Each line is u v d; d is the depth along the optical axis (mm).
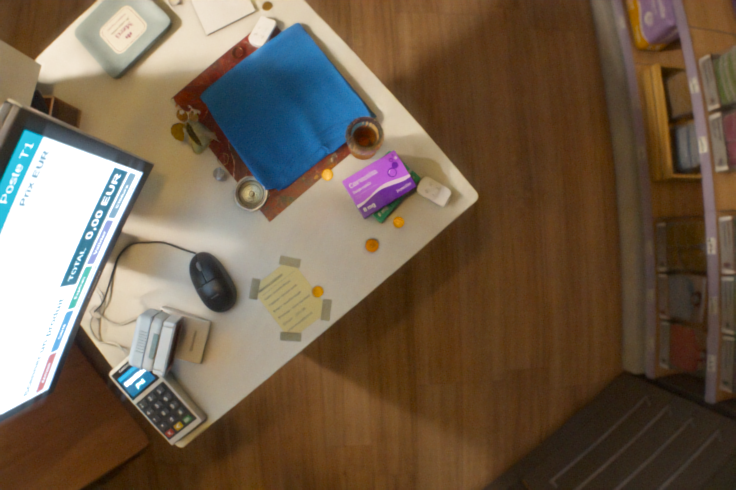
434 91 1833
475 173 1825
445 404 1804
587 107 1832
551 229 1820
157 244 799
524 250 1818
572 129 1830
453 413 1803
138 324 668
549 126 1830
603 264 1817
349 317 1813
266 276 798
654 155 1598
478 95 1833
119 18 805
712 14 1277
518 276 1816
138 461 1798
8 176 362
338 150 801
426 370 1807
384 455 1799
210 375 794
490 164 1826
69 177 464
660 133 1547
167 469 1797
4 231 390
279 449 1800
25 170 383
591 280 1815
